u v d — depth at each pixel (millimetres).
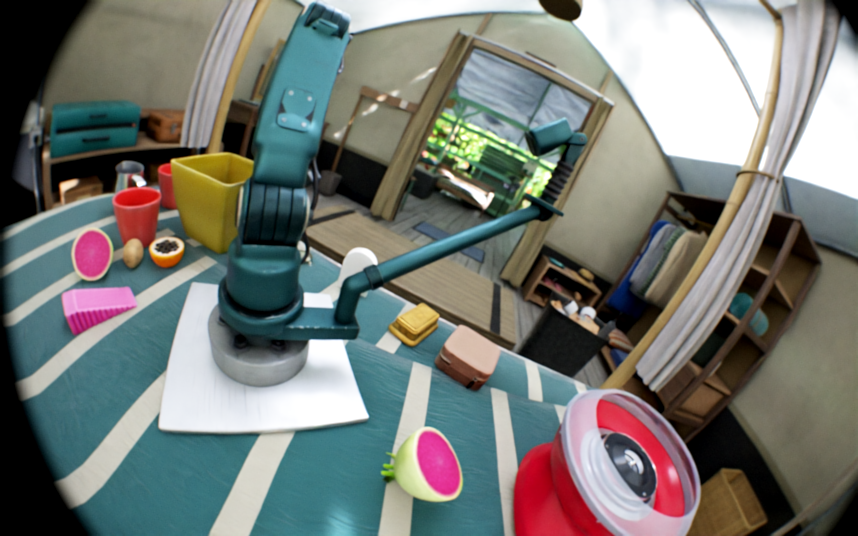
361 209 2730
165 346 210
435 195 5529
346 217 1171
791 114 250
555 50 1994
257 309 235
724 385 1068
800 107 216
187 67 907
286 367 270
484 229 381
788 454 448
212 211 351
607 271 2645
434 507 236
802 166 633
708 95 1108
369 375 379
